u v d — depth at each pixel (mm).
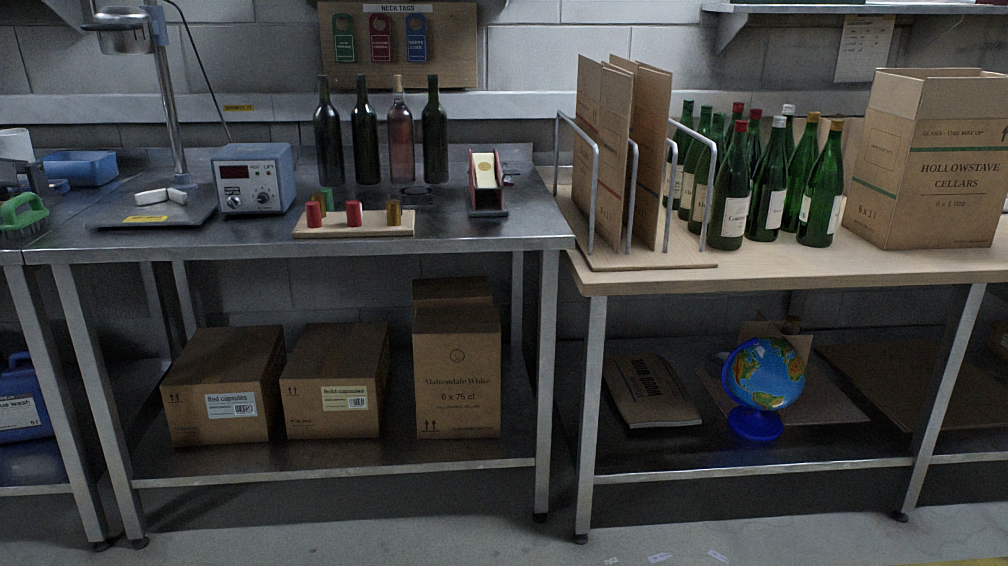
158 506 1971
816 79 2211
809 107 2193
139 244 1469
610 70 1577
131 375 2218
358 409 1877
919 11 1918
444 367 1821
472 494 2027
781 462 1832
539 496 1882
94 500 1758
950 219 1670
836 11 1896
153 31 1508
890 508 1984
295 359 1926
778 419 1980
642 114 1642
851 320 2600
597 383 1643
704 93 2142
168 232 1542
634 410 1948
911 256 1655
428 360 1811
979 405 2066
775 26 2135
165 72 1685
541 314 1655
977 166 1620
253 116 2038
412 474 2108
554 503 1994
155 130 2076
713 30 2118
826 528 1909
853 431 1963
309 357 1937
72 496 2008
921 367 2271
